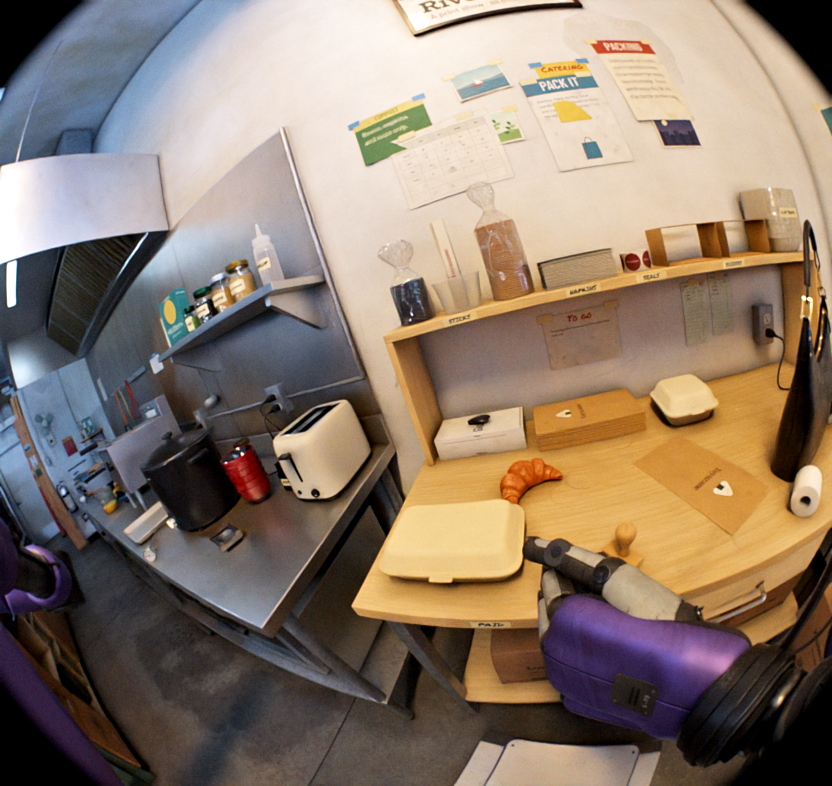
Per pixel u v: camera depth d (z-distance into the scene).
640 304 0.652
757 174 0.349
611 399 0.690
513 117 0.566
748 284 0.500
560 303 0.722
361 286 0.861
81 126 0.717
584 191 0.596
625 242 0.610
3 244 0.271
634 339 0.689
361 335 0.919
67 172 0.454
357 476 0.866
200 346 1.062
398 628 0.477
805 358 0.201
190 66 0.647
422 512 0.515
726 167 0.399
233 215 0.882
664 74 0.343
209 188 0.866
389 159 0.699
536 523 0.496
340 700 0.845
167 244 1.020
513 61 0.488
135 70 0.651
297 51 0.586
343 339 0.934
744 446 0.385
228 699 0.811
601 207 0.597
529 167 0.614
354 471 0.852
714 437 0.458
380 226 0.780
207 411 1.295
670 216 0.537
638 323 0.671
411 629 0.487
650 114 0.431
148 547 0.676
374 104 0.638
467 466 0.745
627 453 0.559
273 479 1.006
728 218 0.461
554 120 0.538
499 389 0.856
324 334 0.947
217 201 0.877
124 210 0.764
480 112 0.583
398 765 0.527
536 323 0.760
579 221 0.630
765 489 0.278
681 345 0.645
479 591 0.404
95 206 0.630
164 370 1.318
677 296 0.606
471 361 0.850
